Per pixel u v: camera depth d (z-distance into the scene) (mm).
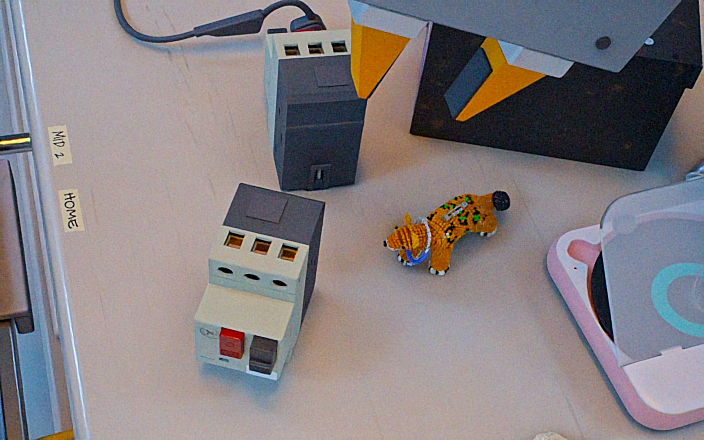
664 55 639
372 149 723
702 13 831
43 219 678
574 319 656
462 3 419
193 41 768
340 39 655
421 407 613
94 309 633
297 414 604
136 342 622
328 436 598
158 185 690
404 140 730
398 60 774
